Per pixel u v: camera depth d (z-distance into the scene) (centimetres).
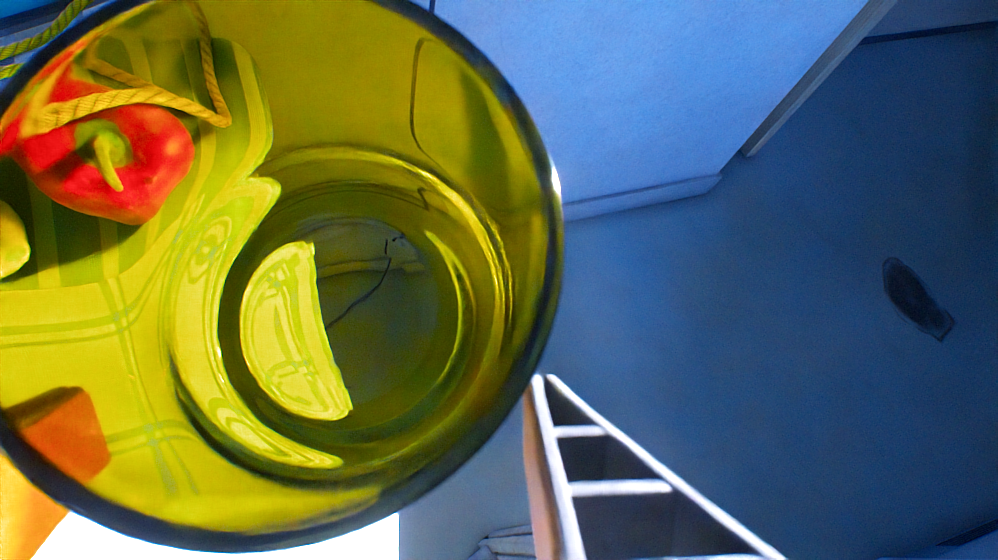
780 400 136.6
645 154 129.4
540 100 100.7
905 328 150.1
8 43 43.1
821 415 136.7
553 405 9.4
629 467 7.6
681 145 130.5
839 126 175.0
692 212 154.0
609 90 104.0
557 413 9.3
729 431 131.6
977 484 136.0
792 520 125.9
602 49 93.5
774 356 140.9
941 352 148.9
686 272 146.4
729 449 129.9
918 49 195.1
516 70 92.0
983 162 178.6
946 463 136.9
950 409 142.8
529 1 80.1
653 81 105.4
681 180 147.3
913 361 146.5
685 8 90.5
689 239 150.4
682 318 141.1
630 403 130.5
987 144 182.1
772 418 134.5
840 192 164.8
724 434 131.1
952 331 152.0
